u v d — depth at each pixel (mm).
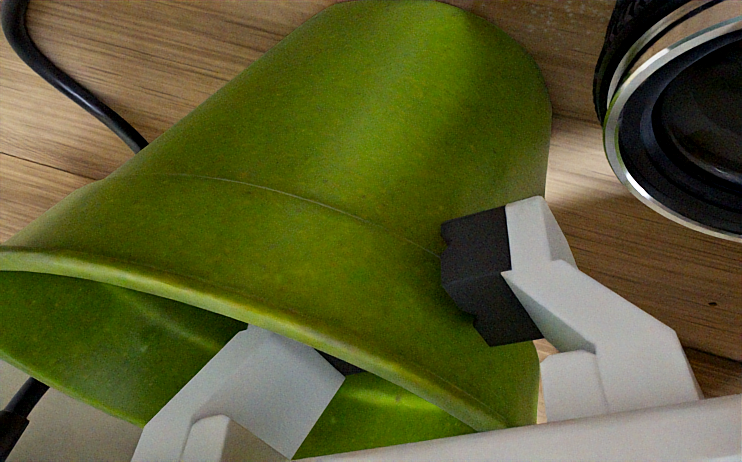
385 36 151
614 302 79
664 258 229
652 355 71
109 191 115
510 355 114
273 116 128
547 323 90
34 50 233
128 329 178
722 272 225
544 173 161
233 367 98
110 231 103
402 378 90
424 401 176
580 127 190
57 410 253
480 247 97
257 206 106
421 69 143
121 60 228
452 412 95
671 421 58
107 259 92
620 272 243
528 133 154
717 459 53
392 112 132
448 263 97
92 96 248
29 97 265
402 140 127
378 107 132
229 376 97
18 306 150
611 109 86
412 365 91
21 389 196
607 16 158
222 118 131
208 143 124
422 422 173
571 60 172
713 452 54
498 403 106
